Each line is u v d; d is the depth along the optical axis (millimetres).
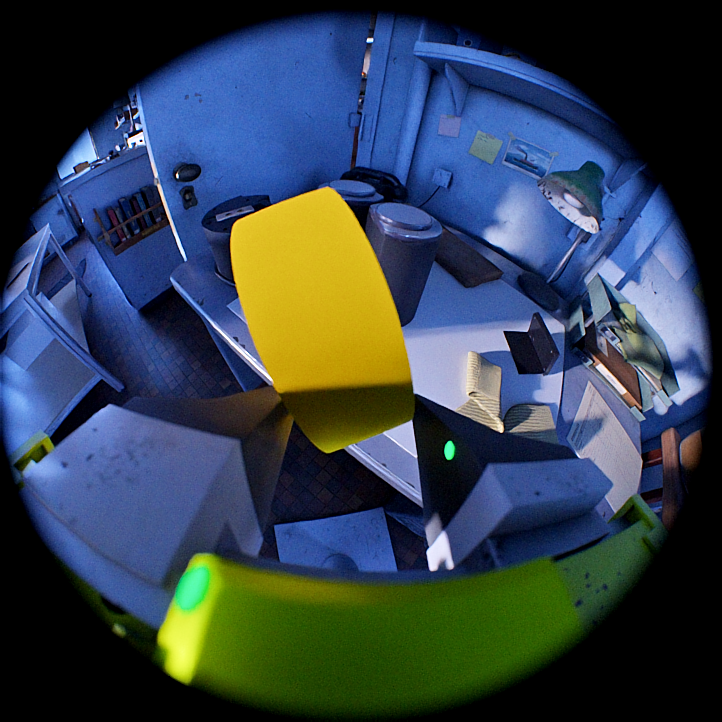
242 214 355
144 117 207
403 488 266
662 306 368
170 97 212
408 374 68
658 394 286
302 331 59
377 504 881
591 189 198
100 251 774
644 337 333
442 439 65
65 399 649
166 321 1243
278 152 536
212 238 328
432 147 597
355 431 80
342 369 63
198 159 381
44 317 432
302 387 63
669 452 243
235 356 745
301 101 439
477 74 267
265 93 354
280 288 57
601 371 409
